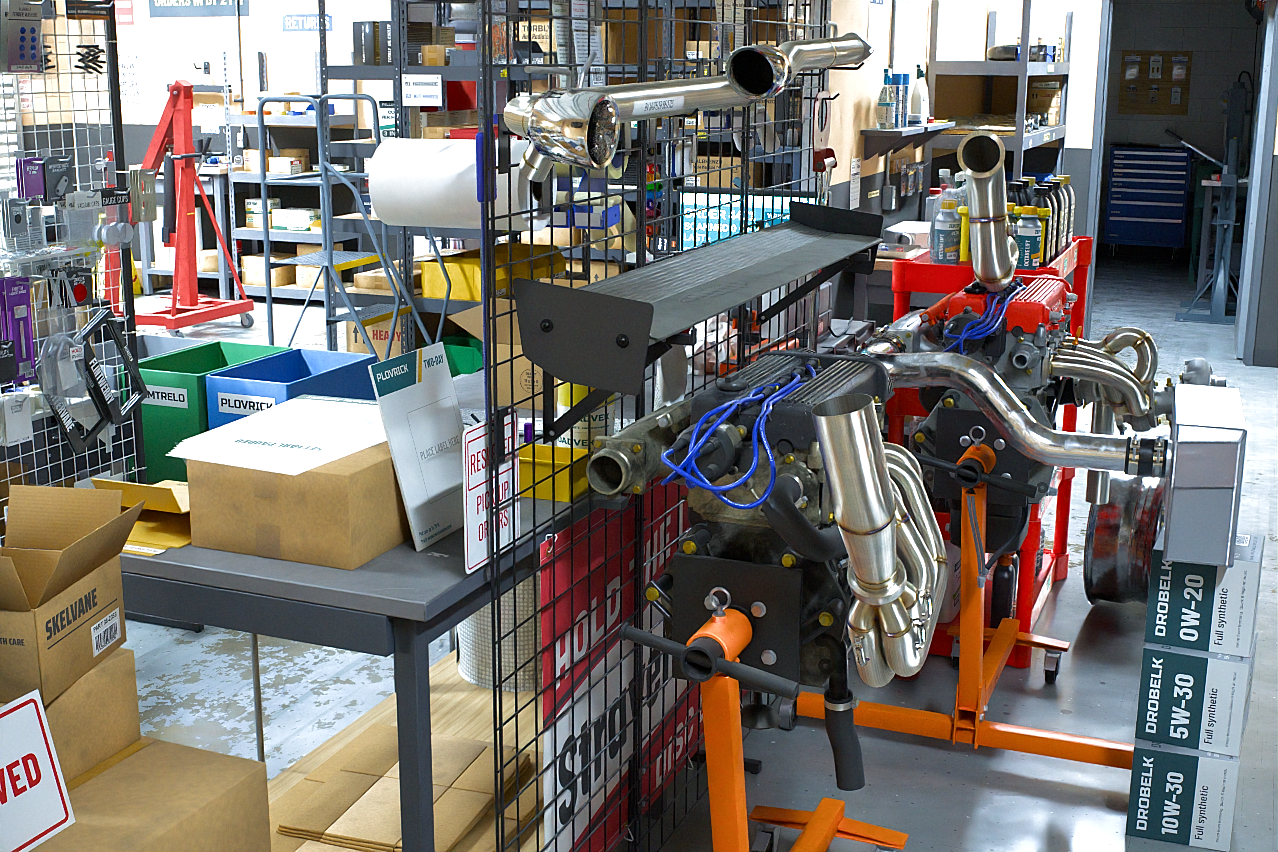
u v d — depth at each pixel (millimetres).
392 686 4251
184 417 5405
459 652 3908
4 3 3875
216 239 11443
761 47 2875
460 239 13003
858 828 3236
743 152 3418
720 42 3366
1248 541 3409
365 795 3091
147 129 11470
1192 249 12144
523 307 2385
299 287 10797
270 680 4284
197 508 2546
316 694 4192
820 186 3780
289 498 2467
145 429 5485
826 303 4460
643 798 3169
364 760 3247
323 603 2385
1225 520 3173
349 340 8025
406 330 7767
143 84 11396
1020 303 3542
